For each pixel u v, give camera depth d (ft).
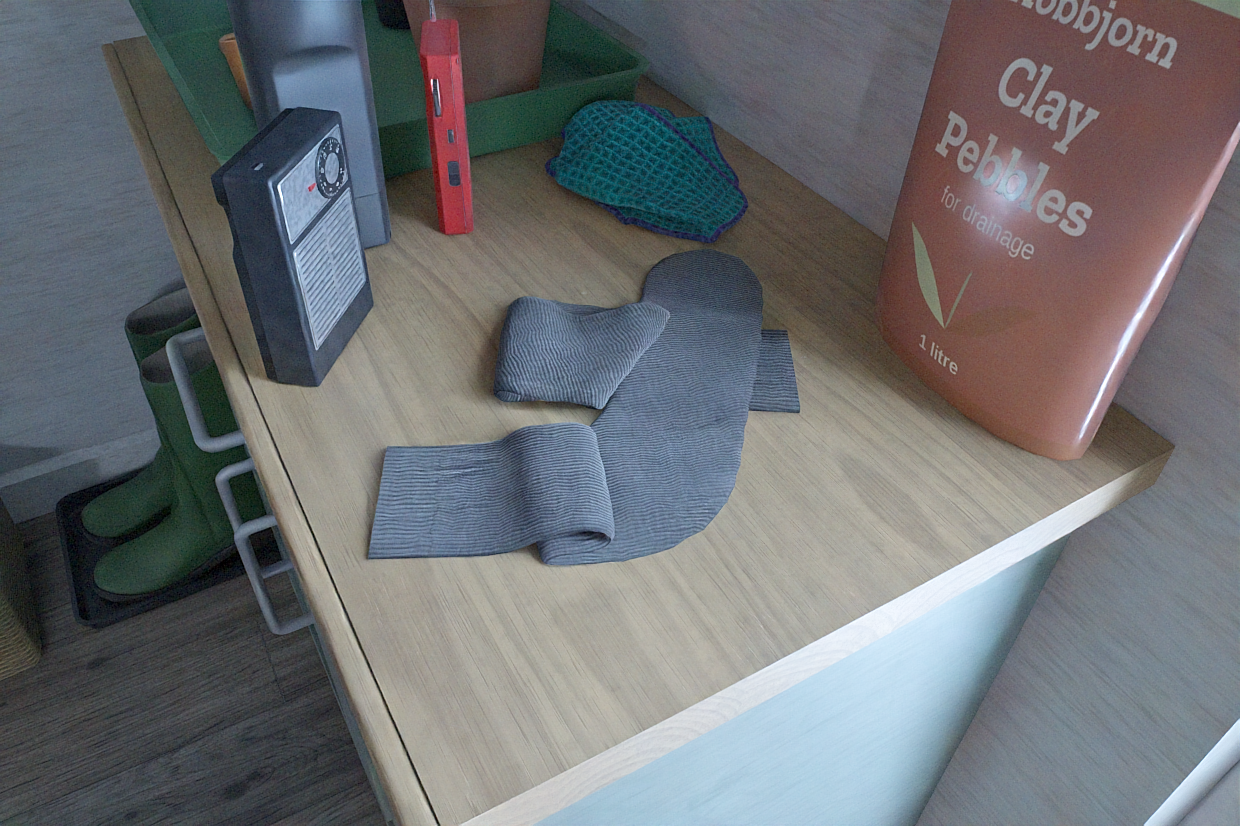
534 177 2.176
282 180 1.362
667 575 1.312
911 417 1.576
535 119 2.250
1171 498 1.583
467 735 1.121
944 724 2.062
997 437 1.544
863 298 1.838
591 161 2.043
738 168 2.236
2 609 3.933
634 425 1.521
